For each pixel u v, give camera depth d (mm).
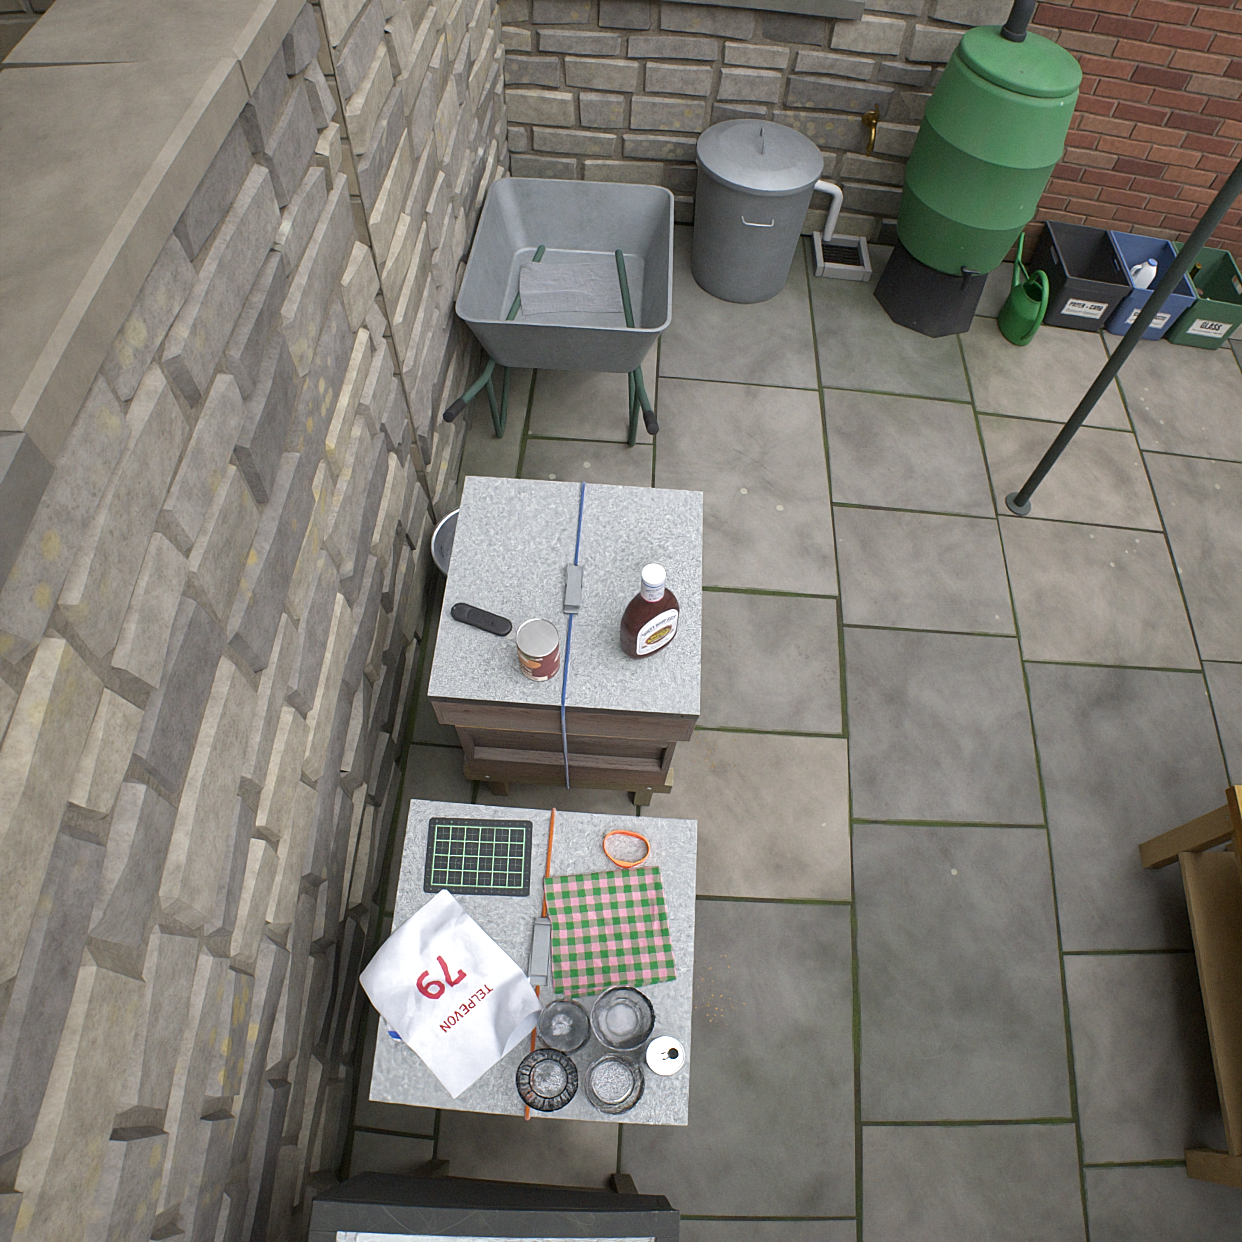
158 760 1052
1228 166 3033
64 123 952
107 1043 905
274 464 1357
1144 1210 1901
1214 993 1978
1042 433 3113
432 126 2049
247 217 1160
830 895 2290
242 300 1183
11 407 726
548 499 1825
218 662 1204
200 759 1182
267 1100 1445
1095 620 2731
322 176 1412
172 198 934
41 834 790
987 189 2687
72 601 847
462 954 1382
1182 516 2960
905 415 3117
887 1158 1969
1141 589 2797
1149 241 3358
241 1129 1328
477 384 2522
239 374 1213
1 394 733
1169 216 3271
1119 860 2346
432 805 1507
